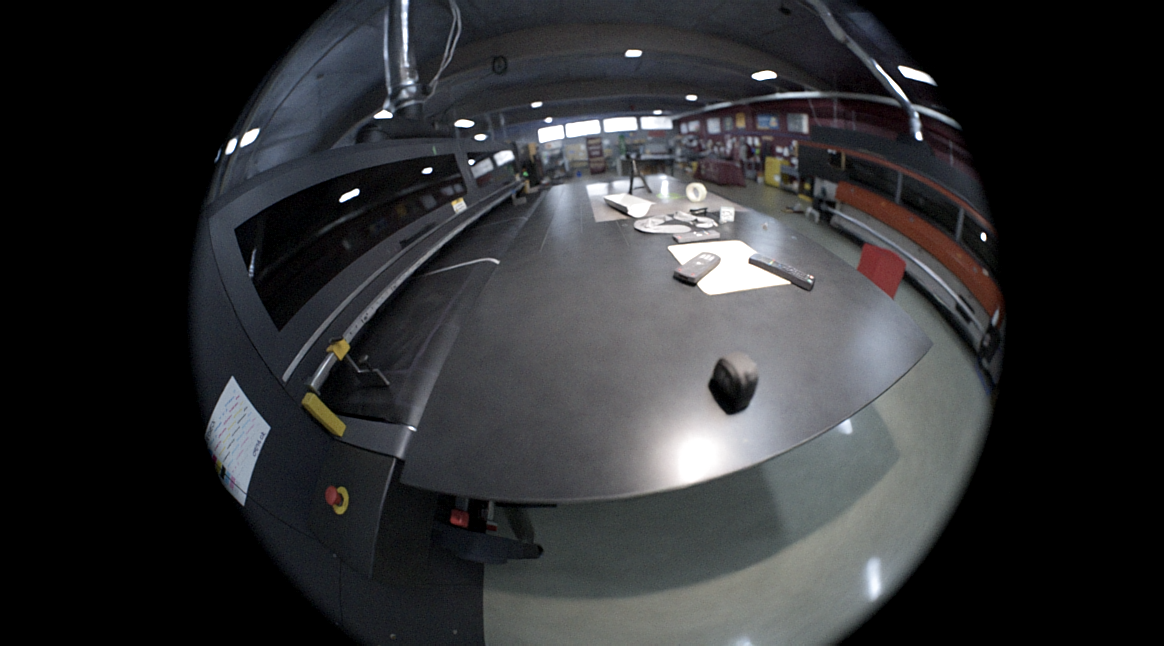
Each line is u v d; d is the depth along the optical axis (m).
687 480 0.245
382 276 0.579
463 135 10.392
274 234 0.402
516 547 0.534
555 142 14.447
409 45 0.642
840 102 2.624
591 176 11.582
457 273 0.869
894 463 0.505
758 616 0.293
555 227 1.127
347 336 0.385
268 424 0.132
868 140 1.743
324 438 0.277
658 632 0.372
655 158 6.548
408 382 0.432
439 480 0.264
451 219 1.014
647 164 9.249
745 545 0.622
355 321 0.427
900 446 0.548
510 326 0.543
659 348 0.431
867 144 1.816
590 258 0.775
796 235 0.789
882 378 0.248
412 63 0.761
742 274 0.584
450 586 0.392
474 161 2.944
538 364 0.439
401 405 0.384
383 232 1.309
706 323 0.464
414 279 0.931
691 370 0.381
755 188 6.449
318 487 0.193
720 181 6.606
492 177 2.648
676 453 0.277
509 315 0.580
